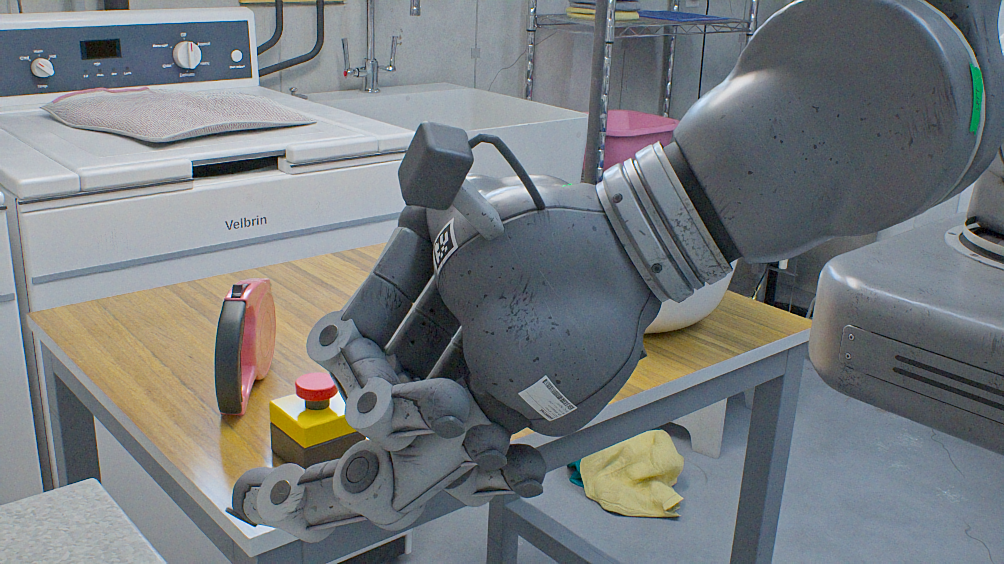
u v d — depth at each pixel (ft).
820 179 1.146
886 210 1.138
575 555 5.834
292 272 4.821
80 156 4.969
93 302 4.348
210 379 3.675
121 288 4.949
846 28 1.122
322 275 4.798
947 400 1.922
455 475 1.273
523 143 7.231
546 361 1.184
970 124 1.093
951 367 1.903
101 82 6.487
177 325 4.144
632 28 10.410
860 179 1.145
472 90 8.651
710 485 8.019
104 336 4.005
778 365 4.383
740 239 1.202
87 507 2.124
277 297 4.497
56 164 4.781
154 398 3.511
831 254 12.183
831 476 8.221
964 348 1.881
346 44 7.987
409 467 1.253
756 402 4.595
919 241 2.345
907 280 2.068
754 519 4.736
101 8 6.910
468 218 1.172
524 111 8.202
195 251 5.149
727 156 1.167
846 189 1.153
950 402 1.918
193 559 5.687
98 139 5.346
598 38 4.948
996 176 2.384
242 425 3.353
